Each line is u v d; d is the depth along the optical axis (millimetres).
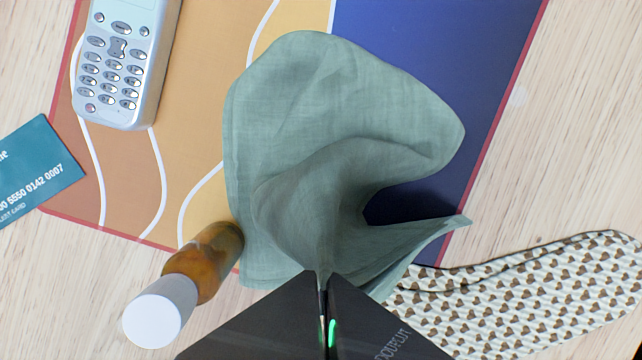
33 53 237
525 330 265
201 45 237
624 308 264
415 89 237
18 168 245
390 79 233
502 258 262
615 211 262
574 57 245
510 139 252
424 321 260
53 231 255
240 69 240
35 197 248
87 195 250
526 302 261
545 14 240
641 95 249
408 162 211
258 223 188
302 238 124
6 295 261
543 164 255
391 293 252
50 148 243
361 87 227
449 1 236
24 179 246
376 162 198
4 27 234
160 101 242
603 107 250
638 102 250
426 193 255
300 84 237
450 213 258
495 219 261
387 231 201
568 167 256
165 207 253
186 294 160
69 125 243
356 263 145
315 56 223
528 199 259
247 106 235
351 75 220
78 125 243
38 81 239
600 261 258
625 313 264
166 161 248
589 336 277
